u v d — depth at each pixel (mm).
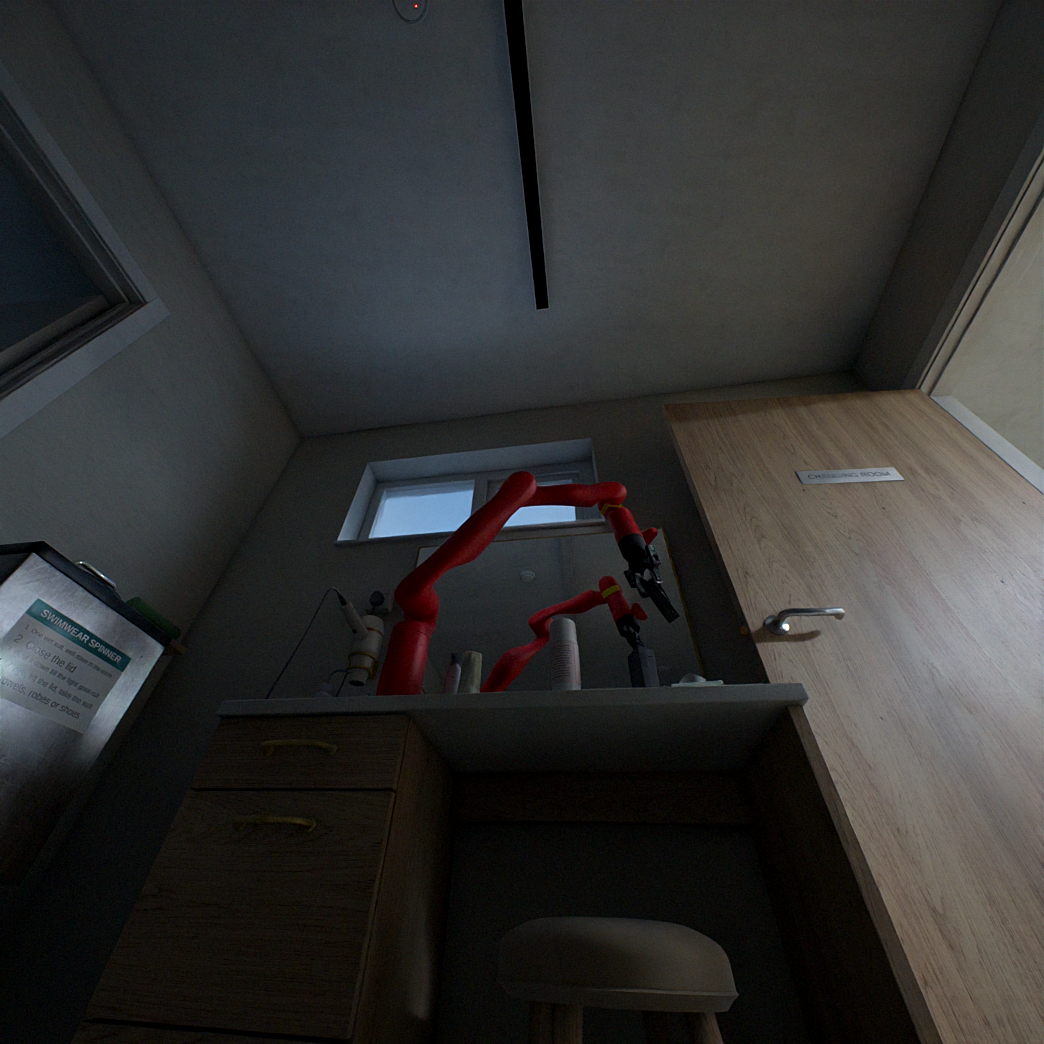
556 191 1665
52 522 1264
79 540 1329
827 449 1523
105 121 1520
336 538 1891
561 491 1338
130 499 1495
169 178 1685
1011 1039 632
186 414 1749
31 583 882
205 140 1601
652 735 892
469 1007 884
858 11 1326
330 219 1759
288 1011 600
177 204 1743
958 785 841
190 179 1685
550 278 1878
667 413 1755
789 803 789
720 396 2136
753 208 1678
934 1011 656
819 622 1093
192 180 1687
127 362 1525
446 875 998
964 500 1313
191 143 1608
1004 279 1428
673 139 1548
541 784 1076
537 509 2051
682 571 1497
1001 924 711
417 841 851
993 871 755
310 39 1412
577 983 540
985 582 1125
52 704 900
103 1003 637
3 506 1157
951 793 834
